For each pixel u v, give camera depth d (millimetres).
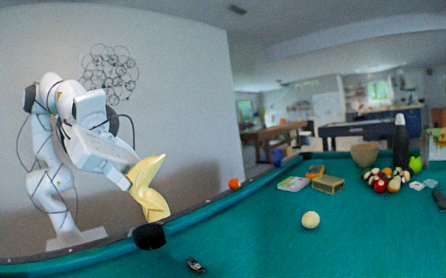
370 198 578
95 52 1155
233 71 4782
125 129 1376
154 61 1606
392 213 433
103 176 1183
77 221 925
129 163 295
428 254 201
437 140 655
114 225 1171
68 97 261
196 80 1984
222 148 2206
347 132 2820
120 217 1231
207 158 2027
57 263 216
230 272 361
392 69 5593
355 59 4334
